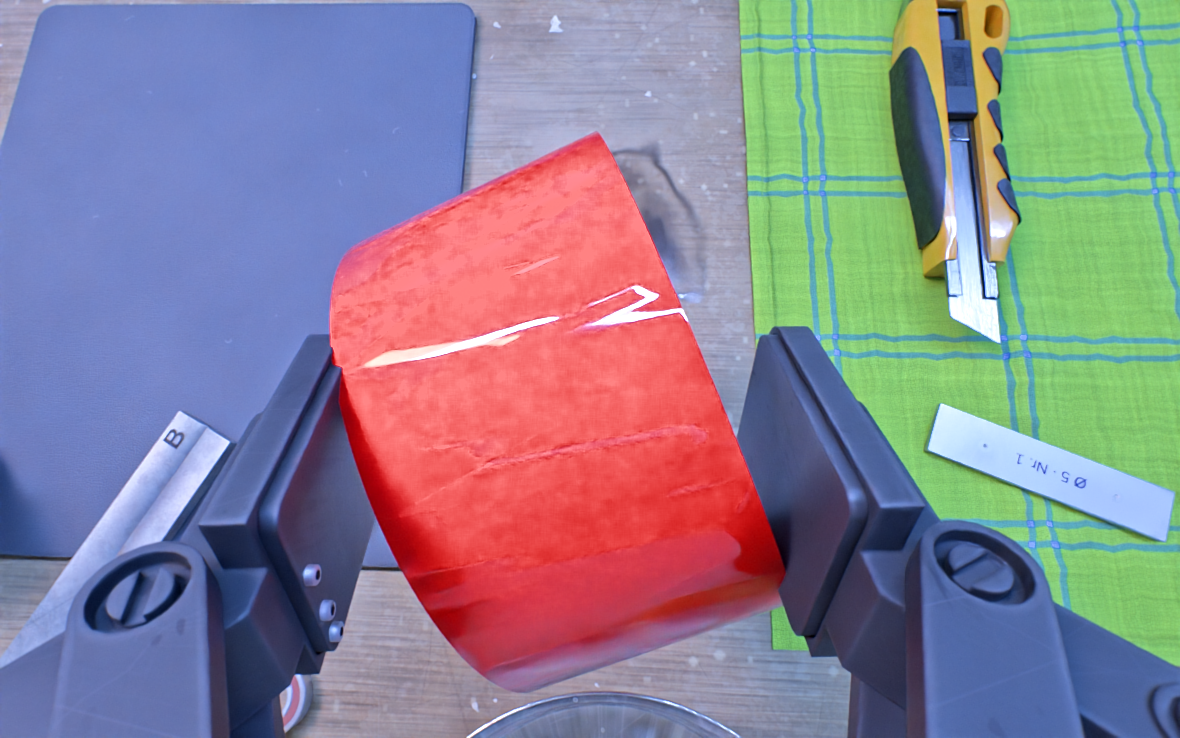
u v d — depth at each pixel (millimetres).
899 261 261
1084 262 258
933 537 66
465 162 282
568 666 100
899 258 261
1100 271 257
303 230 271
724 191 274
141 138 285
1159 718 56
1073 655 61
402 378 86
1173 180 266
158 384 255
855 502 70
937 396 246
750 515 82
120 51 298
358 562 95
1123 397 244
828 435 78
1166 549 229
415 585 86
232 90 290
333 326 93
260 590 68
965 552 65
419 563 85
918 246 259
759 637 228
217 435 242
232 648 65
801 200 269
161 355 258
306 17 299
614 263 82
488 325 85
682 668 226
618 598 88
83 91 293
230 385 254
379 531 238
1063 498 232
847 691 223
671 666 227
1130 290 254
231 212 274
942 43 262
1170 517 229
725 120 283
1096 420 242
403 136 281
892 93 275
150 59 296
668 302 79
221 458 242
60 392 256
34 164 284
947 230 243
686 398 78
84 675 54
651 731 211
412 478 84
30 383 257
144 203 277
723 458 79
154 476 239
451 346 85
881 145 274
